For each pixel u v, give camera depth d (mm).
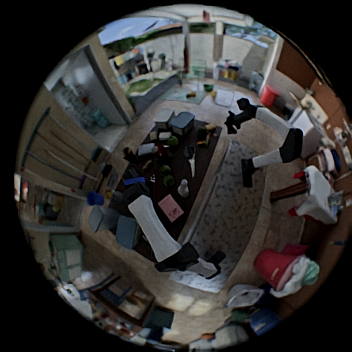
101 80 824
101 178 1507
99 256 1086
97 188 1460
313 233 640
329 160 483
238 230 505
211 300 815
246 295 737
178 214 575
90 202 1233
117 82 1003
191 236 1222
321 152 677
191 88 2341
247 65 1908
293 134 184
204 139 740
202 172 659
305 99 836
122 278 970
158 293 900
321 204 366
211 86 2223
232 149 668
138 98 2375
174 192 629
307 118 811
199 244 497
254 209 534
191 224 1273
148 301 810
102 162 1592
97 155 1387
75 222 1286
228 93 2213
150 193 461
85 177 1243
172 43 1746
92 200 1297
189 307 770
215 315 626
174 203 596
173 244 213
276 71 1001
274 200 1224
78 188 1156
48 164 468
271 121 268
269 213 1220
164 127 771
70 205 1419
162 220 579
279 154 283
